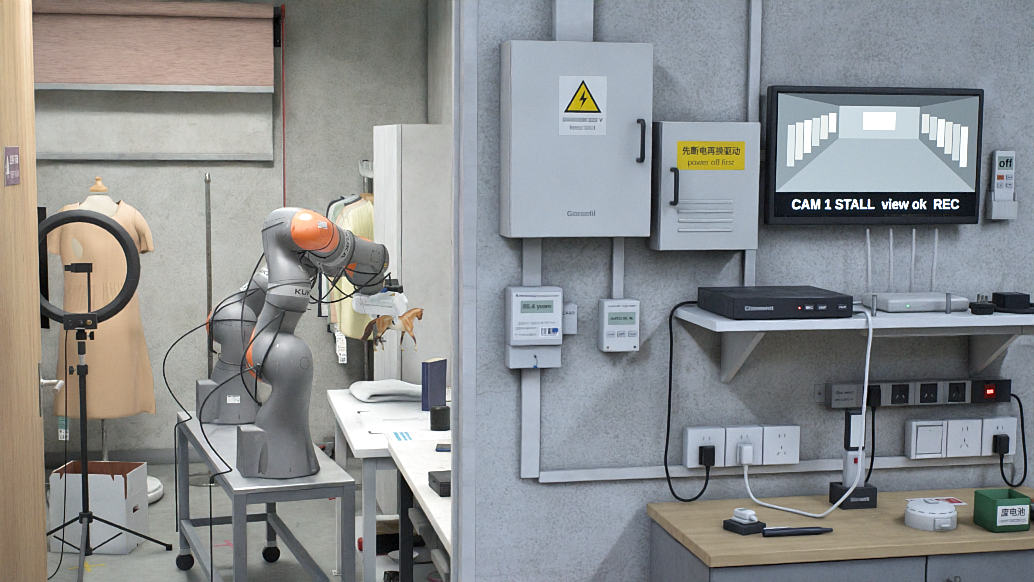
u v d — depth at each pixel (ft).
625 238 10.212
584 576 10.419
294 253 15.146
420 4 24.750
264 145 24.317
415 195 18.516
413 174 18.482
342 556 14.900
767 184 10.211
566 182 9.696
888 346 10.723
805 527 9.563
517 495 10.249
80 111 23.645
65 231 21.509
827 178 10.260
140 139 23.889
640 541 10.480
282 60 24.020
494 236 10.014
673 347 10.374
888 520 9.950
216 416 17.737
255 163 24.459
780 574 9.231
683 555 9.689
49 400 24.172
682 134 9.893
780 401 10.591
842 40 10.391
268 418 14.885
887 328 9.930
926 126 10.375
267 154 24.321
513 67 9.538
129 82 23.191
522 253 10.046
